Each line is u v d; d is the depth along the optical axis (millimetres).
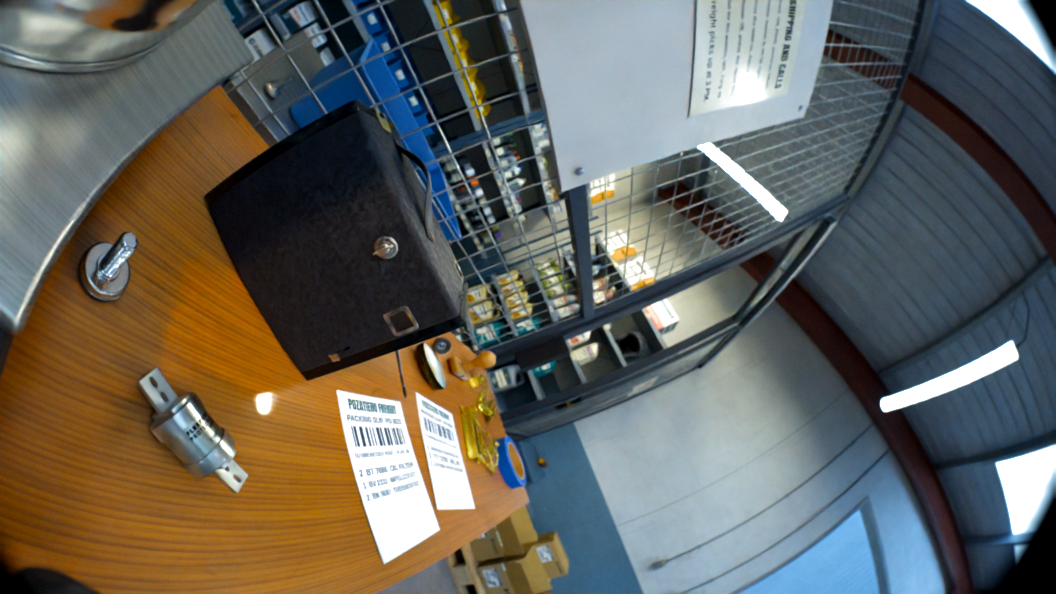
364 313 188
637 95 348
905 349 1514
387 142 187
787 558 1366
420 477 278
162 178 121
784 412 2139
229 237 165
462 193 2513
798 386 2209
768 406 2224
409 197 192
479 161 2716
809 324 2318
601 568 1856
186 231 136
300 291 180
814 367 2236
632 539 1951
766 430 2117
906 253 1333
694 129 415
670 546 1824
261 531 99
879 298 1735
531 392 2895
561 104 338
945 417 985
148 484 60
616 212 3807
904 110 894
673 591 1560
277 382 173
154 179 115
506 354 918
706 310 2889
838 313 2296
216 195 155
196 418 85
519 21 1803
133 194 98
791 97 392
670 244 3391
